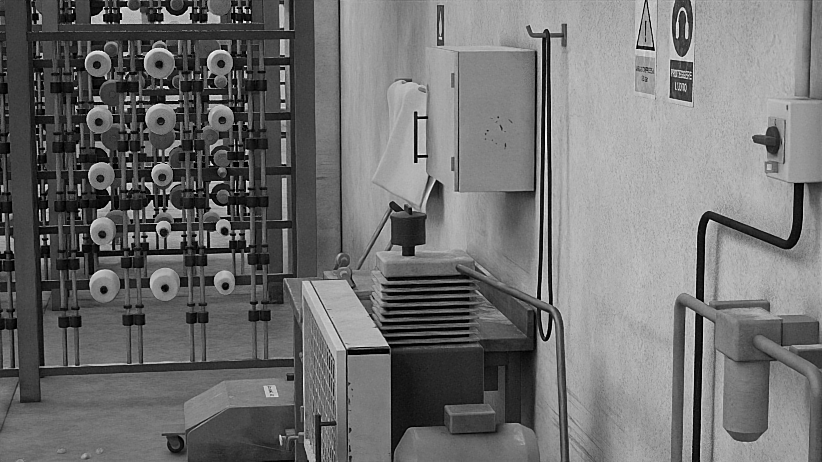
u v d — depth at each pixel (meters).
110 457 6.503
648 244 3.520
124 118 7.300
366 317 3.581
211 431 6.351
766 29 2.801
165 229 7.713
